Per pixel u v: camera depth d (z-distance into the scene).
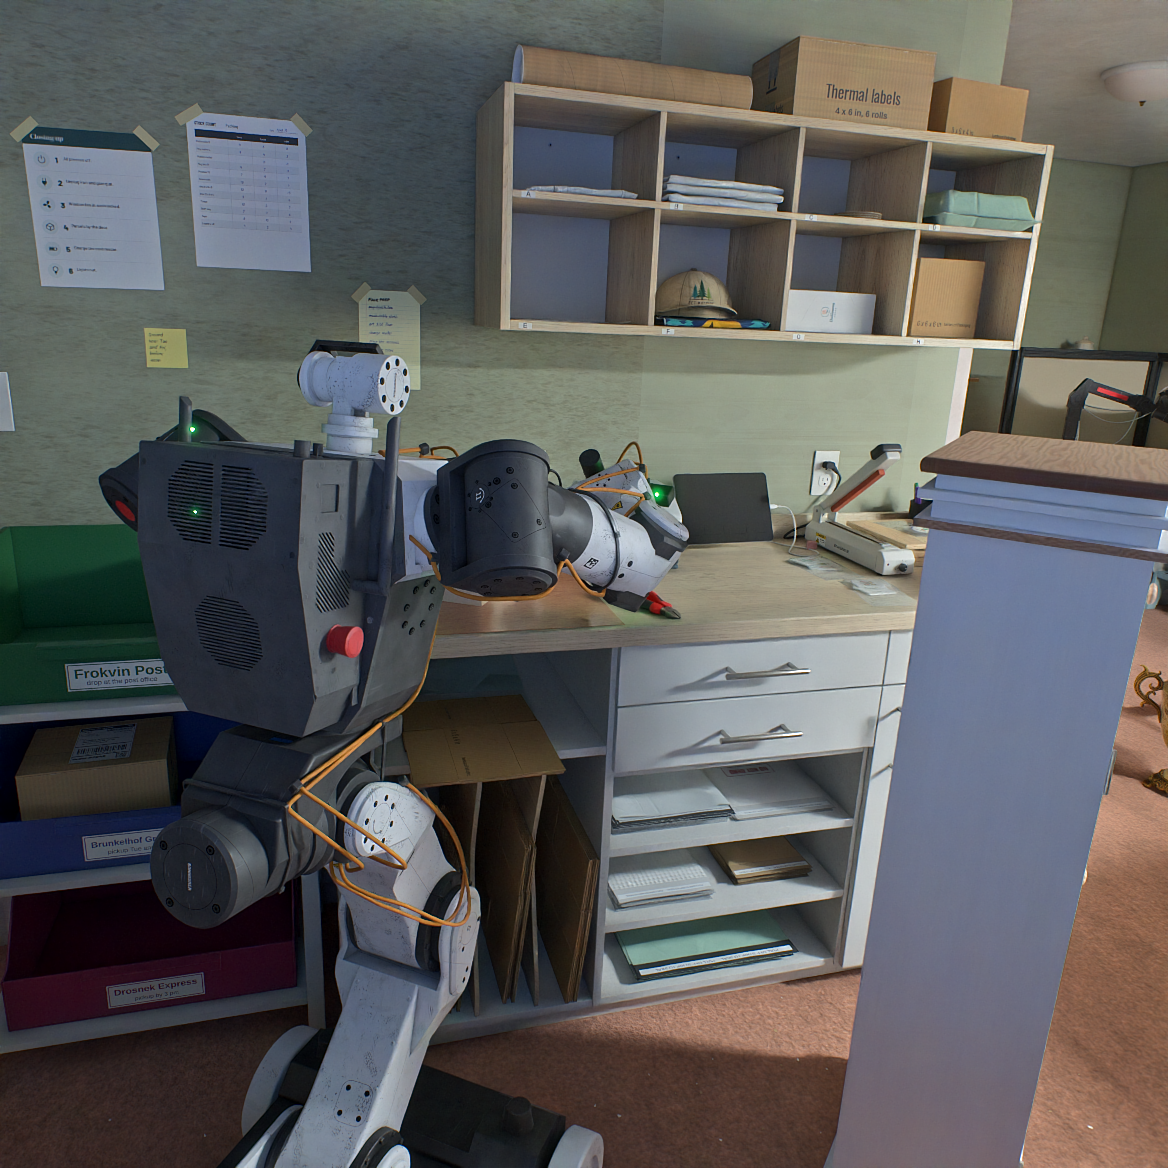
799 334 1.892
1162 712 2.977
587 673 1.820
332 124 1.809
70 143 1.697
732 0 1.956
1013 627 1.187
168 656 0.968
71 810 1.702
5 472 1.819
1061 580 1.146
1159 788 3.009
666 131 1.882
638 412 2.155
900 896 1.349
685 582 1.896
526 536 0.925
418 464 1.006
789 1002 2.015
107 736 1.810
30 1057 1.779
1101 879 2.523
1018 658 1.192
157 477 0.903
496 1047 1.855
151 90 1.710
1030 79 3.788
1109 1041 1.946
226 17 1.711
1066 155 5.380
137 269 1.784
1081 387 3.824
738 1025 1.943
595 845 1.811
